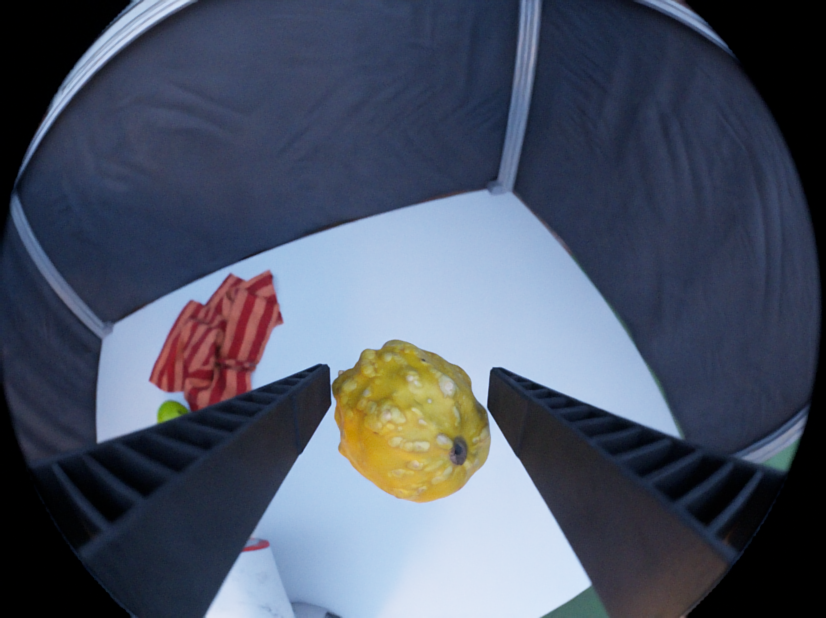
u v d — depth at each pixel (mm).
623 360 425
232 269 559
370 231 597
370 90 398
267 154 425
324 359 448
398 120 465
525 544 287
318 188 532
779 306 117
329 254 566
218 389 390
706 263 250
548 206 578
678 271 312
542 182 559
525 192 628
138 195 341
